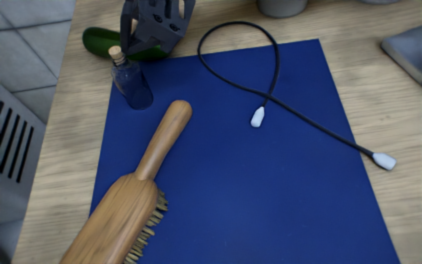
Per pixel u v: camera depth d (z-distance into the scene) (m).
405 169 0.351
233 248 0.325
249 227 0.335
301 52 0.467
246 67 0.465
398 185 0.342
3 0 0.683
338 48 0.466
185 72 0.476
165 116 0.349
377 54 0.450
